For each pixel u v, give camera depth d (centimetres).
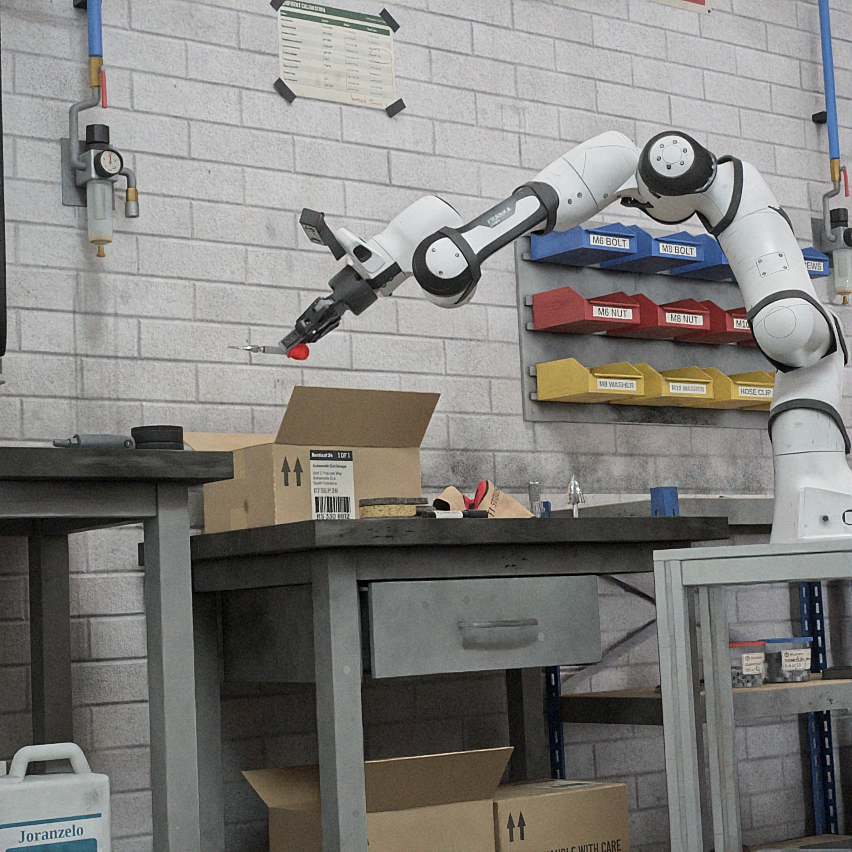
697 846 250.3
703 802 300.2
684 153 270.1
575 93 377.4
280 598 283.7
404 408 291.0
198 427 313.1
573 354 366.9
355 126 341.4
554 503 360.8
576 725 357.5
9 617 288.1
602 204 280.2
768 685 349.1
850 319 423.1
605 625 365.3
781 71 418.4
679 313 363.0
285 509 279.9
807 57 424.7
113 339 305.1
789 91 419.3
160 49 317.3
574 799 300.2
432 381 345.6
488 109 362.2
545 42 373.9
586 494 366.3
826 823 393.3
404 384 341.4
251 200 325.2
